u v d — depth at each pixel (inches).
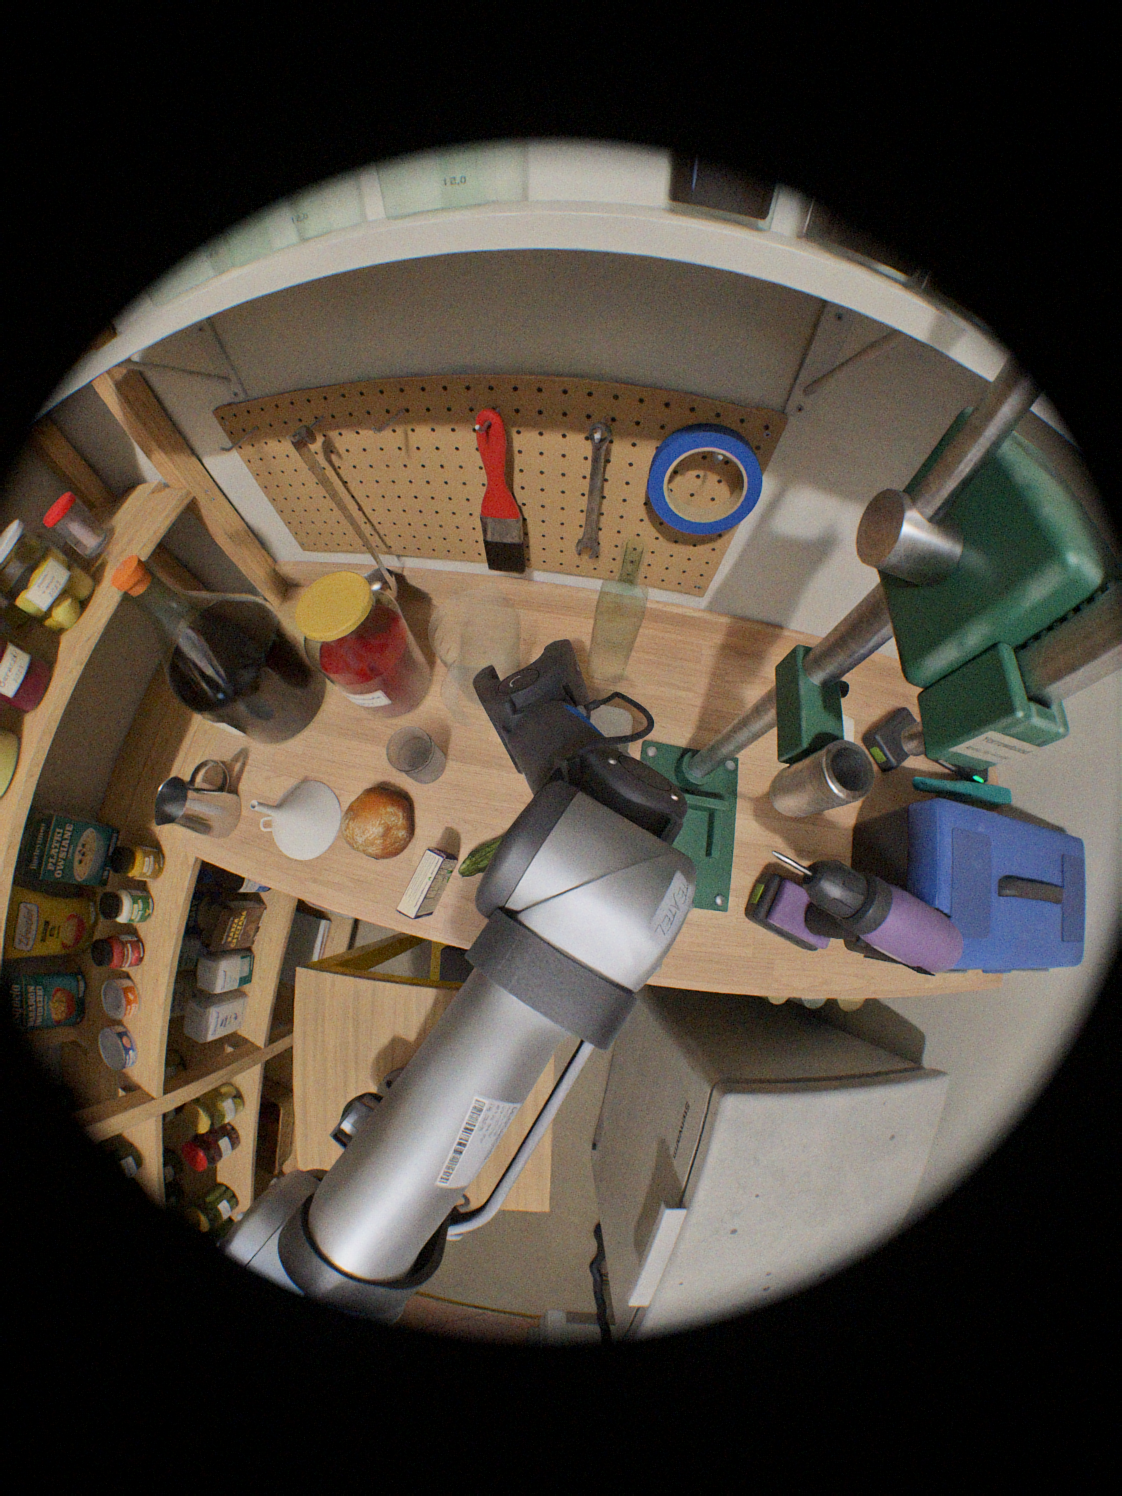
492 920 5.08
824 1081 18.06
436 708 23.82
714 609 23.30
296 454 16.26
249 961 31.66
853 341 8.10
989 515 3.59
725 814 20.93
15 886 13.99
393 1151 3.24
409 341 11.39
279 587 26.80
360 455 16.29
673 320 9.55
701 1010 33.92
